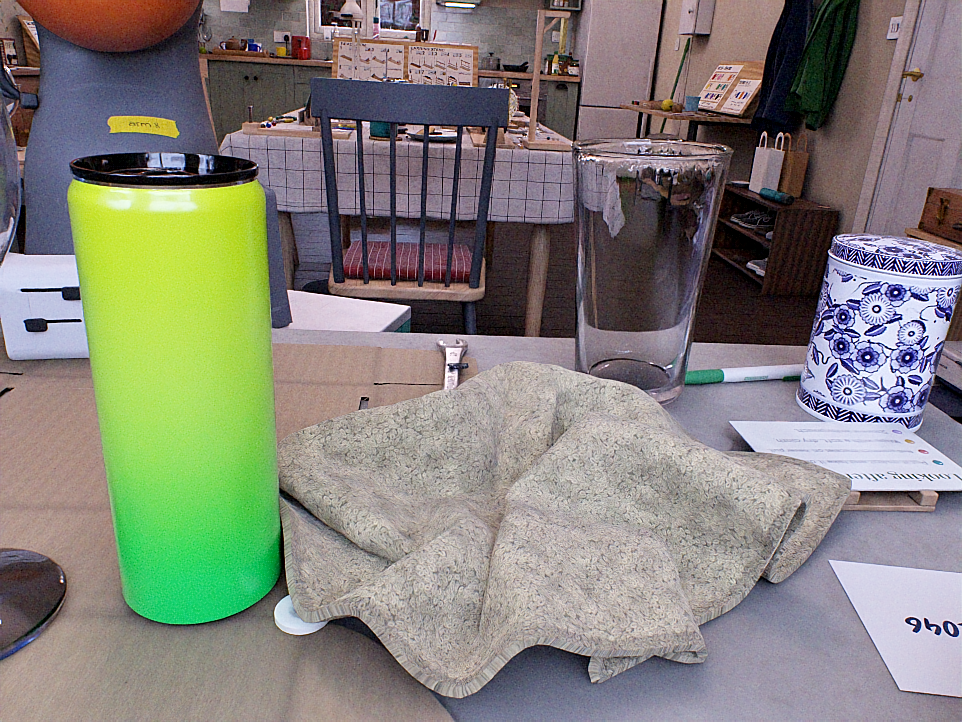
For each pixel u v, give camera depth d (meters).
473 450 0.348
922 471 0.387
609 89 6.459
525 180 1.999
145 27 0.593
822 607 0.298
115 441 0.239
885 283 0.423
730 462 0.297
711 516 0.301
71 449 0.373
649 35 6.321
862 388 0.445
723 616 0.290
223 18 6.649
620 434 0.313
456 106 1.565
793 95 3.679
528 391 0.383
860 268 0.430
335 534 0.312
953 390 2.241
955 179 2.790
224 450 0.243
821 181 3.712
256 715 0.230
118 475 0.244
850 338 0.442
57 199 0.633
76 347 0.475
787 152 3.797
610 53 6.353
